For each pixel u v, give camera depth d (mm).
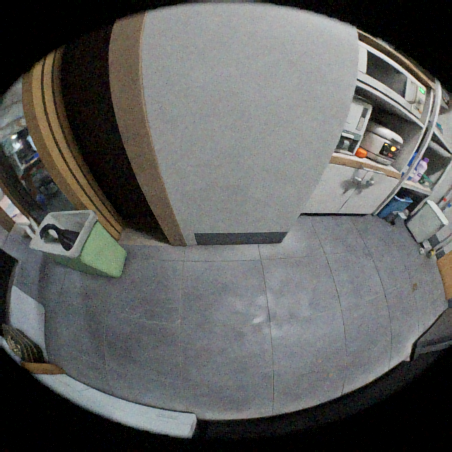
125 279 549
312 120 242
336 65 109
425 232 590
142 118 224
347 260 630
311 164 344
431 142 446
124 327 403
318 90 178
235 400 197
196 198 441
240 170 364
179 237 608
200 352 370
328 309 474
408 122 318
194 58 129
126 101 183
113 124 339
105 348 312
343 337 371
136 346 354
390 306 421
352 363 258
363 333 361
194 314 477
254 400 192
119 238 677
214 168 356
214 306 503
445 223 417
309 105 212
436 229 493
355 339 350
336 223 795
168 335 408
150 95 189
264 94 202
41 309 326
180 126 259
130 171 512
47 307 355
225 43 98
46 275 476
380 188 612
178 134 274
